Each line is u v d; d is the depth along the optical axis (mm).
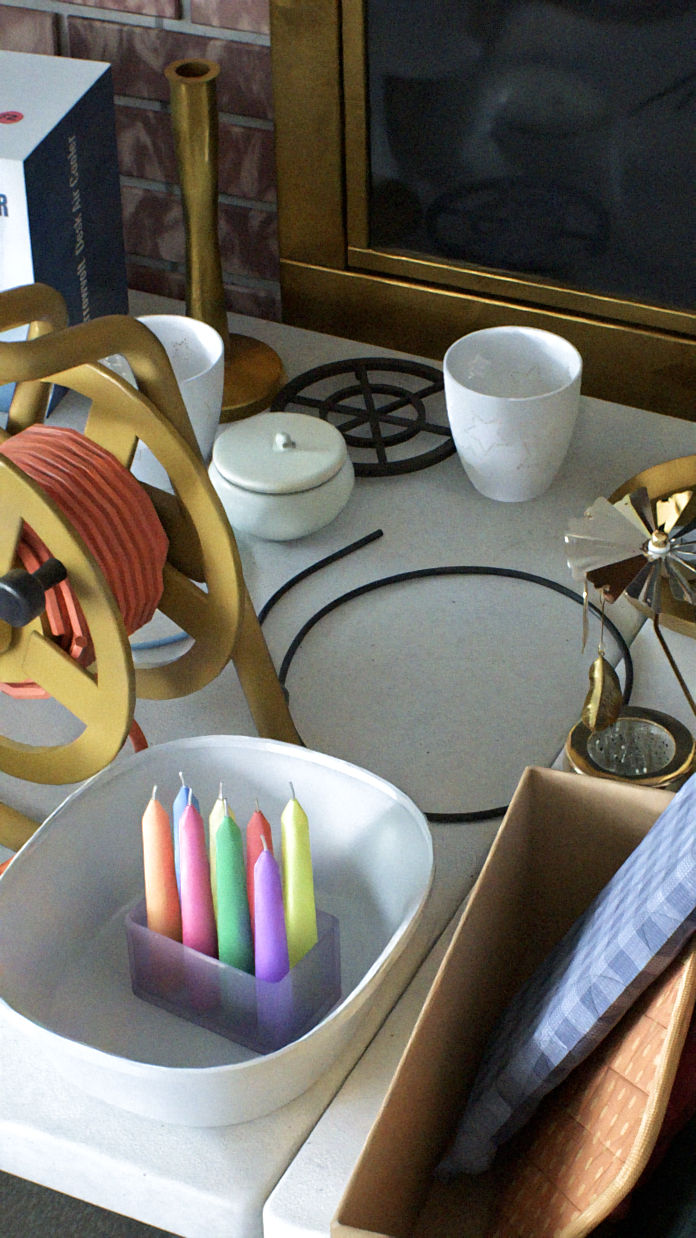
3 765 1673
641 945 1347
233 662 1679
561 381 1918
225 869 1473
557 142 2291
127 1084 1456
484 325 2064
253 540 1889
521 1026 1431
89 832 1579
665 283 2213
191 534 1637
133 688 1564
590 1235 1430
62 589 1576
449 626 1816
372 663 1788
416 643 1803
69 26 2069
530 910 1577
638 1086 1317
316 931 1520
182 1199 1466
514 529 1896
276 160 2046
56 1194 2446
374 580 1854
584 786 1512
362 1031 1546
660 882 1357
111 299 2070
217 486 1865
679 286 2210
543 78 2260
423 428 1967
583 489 1930
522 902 1554
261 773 1609
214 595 1628
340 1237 1278
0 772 1712
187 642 1806
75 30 2069
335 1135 1489
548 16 2225
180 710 1755
